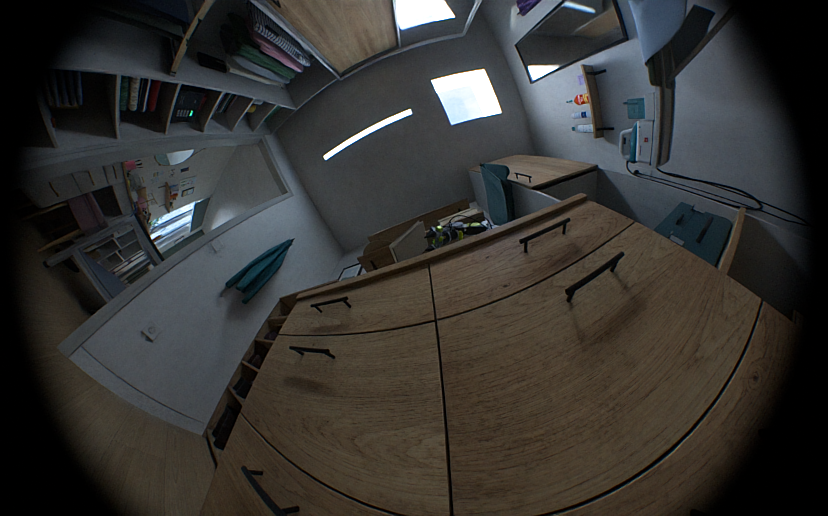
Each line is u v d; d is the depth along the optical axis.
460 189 1.806
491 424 0.091
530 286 0.230
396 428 0.120
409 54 0.957
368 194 1.850
